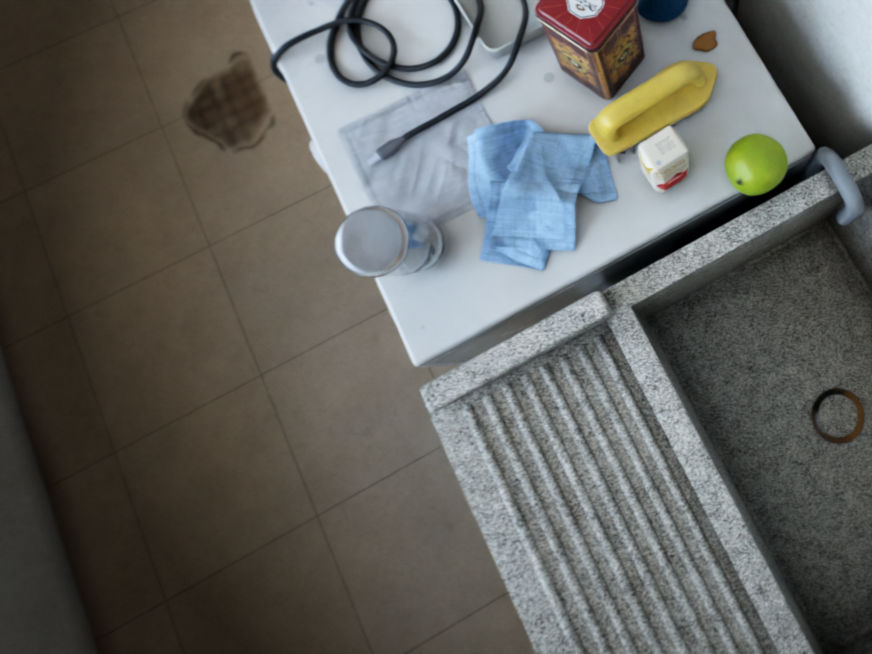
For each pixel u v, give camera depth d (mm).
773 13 971
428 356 768
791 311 1077
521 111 837
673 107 803
